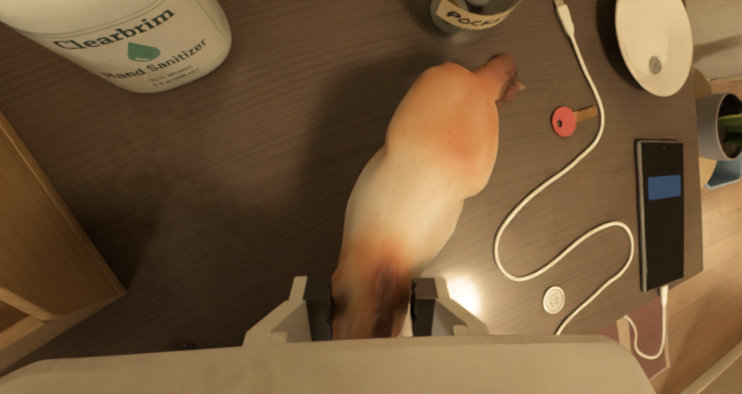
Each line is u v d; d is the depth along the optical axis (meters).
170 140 0.104
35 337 0.072
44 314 0.066
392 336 0.128
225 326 0.157
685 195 0.371
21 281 0.059
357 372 0.077
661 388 1.874
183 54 0.082
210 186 0.126
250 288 0.161
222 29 0.092
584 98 0.253
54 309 0.070
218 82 0.109
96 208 0.091
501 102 0.190
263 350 0.067
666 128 0.316
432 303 0.124
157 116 0.096
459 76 0.111
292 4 0.115
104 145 0.085
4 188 0.055
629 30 0.238
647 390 0.126
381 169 0.108
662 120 0.309
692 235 0.404
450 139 0.112
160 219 0.114
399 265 0.123
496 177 0.240
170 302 0.130
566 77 0.236
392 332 0.127
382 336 0.117
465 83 0.112
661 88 0.271
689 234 0.400
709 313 1.910
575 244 0.305
